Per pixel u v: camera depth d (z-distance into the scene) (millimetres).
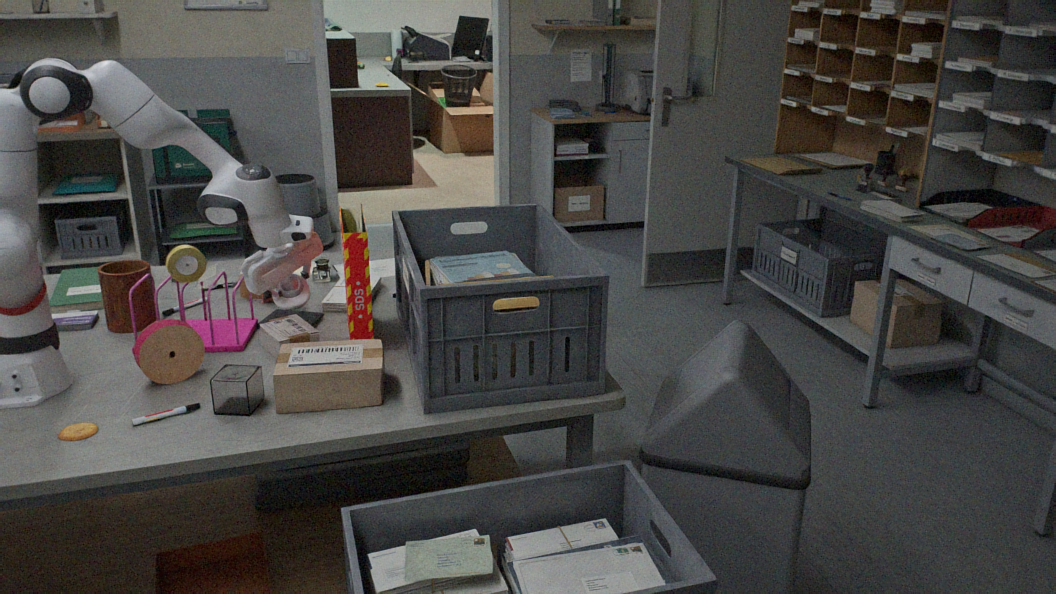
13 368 1833
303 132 5472
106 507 2486
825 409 3553
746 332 2117
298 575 2228
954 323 3872
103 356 2076
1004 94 3104
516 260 2256
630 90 5746
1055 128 2852
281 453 1713
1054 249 3005
